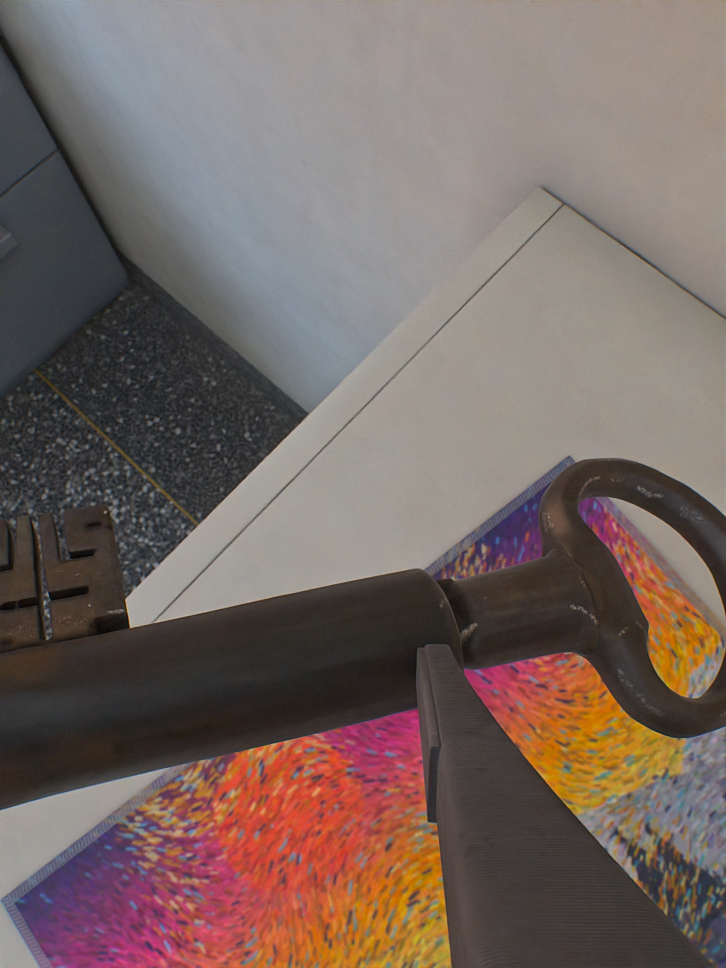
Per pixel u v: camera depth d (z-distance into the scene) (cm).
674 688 34.8
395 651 11.8
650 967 5.7
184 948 32.1
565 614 13.1
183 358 137.8
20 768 10.3
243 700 11.1
